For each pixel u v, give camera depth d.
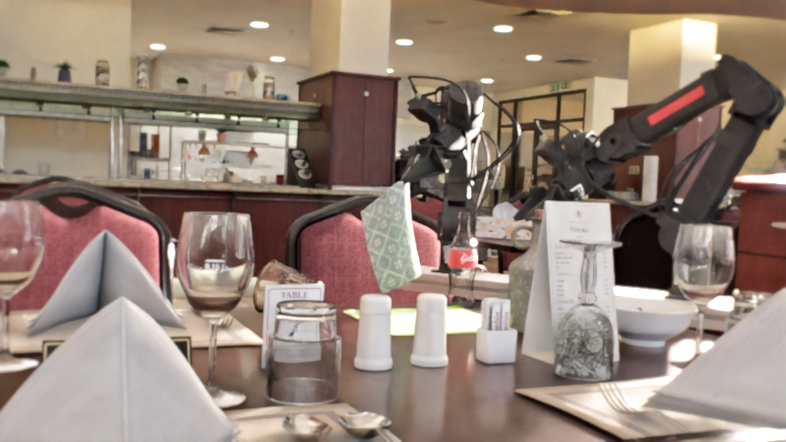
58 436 0.534
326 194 6.571
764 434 0.100
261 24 9.602
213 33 10.256
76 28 8.175
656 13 7.257
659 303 1.272
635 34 8.995
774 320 0.791
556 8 7.228
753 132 1.349
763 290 2.248
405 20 9.043
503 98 15.324
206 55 12.316
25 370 0.894
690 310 1.216
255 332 1.171
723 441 0.094
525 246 1.288
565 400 0.851
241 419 0.735
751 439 0.096
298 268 1.803
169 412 0.560
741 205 2.324
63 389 0.543
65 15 8.127
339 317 1.331
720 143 1.375
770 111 1.332
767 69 11.373
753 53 10.170
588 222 1.088
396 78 6.987
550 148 1.508
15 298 1.515
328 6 7.146
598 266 1.087
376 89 6.947
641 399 0.869
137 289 1.174
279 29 9.914
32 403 0.554
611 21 8.632
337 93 6.809
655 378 0.965
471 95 1.486
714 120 8.484
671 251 1.420
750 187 2.268
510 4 7.148
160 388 0.558
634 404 0.848
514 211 3.590
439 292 1.662
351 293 1.811
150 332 0.561
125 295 1.187
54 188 1.593
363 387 0.883
